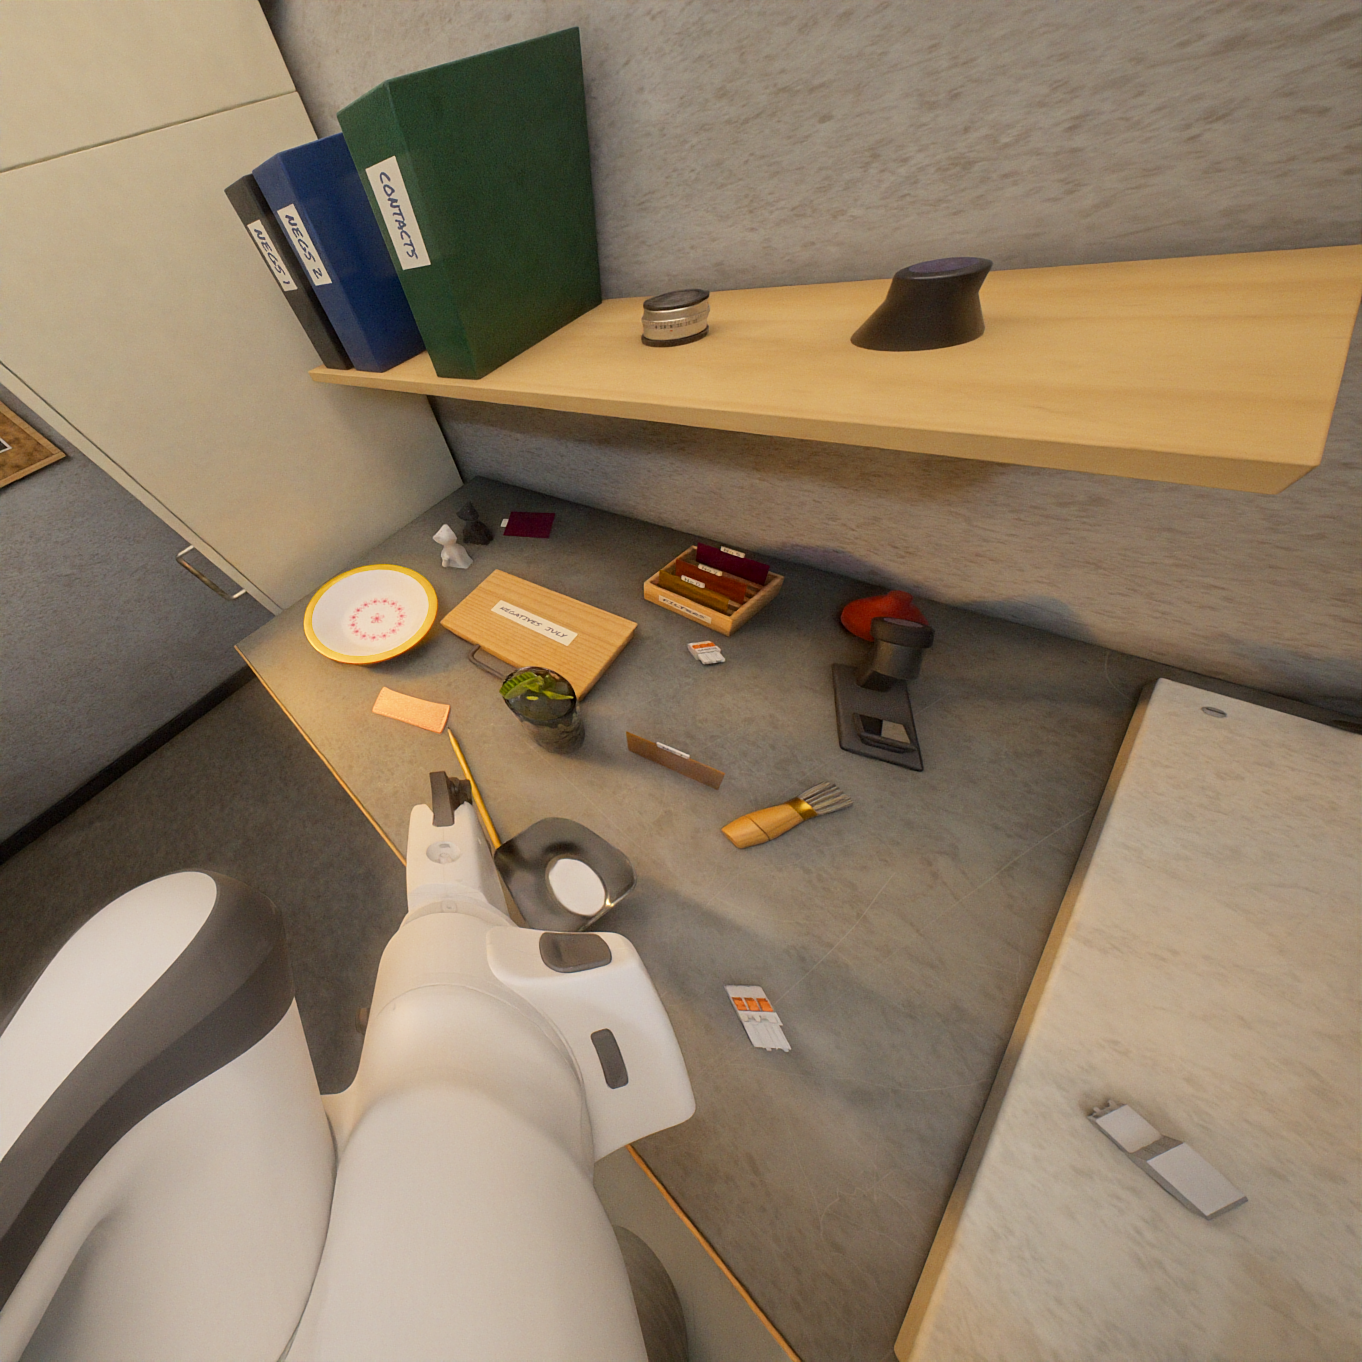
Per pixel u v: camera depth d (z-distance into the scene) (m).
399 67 0.476
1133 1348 0.213
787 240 0.373
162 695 1.543
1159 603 0.386
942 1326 0.228
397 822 0.505
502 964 0.208
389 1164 0.142
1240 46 0.215
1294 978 0.271
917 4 0.260
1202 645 0.388
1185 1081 0.257
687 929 0.375
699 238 0.412
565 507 0.832
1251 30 0.211
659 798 0.450
